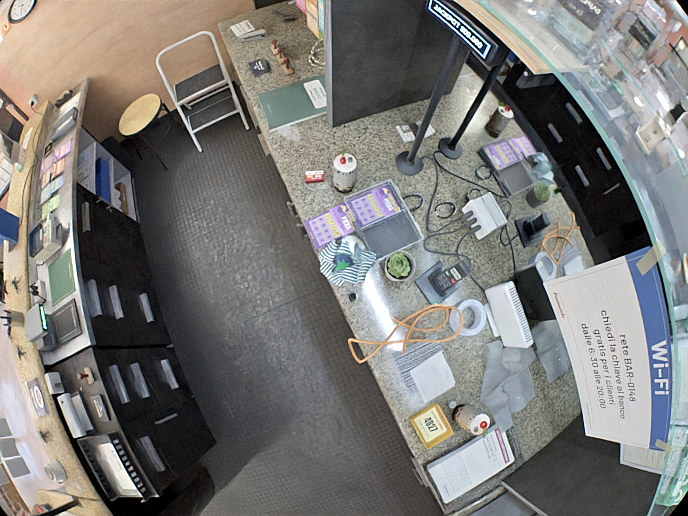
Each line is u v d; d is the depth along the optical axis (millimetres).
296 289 1761
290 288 1762
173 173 1943
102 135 1755
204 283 1761
